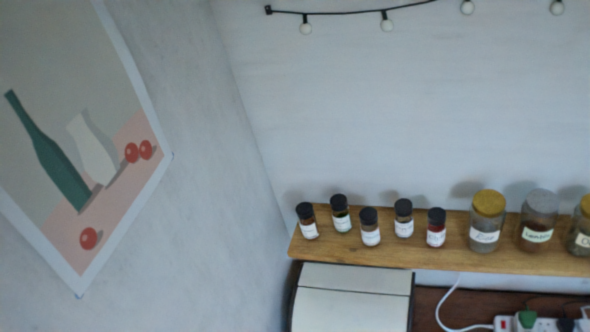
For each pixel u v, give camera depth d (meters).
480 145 0.823
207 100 0.764
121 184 0.542
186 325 0.708
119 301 0.544
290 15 0.728
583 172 0.794
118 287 0.543
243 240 0.931
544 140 0.769
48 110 0.420
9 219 0.368
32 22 0.388
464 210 0.963
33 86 0.398
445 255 0.881
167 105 0.646
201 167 0.754
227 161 0.850
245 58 0.820
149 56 0.593
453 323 1.100
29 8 0.383
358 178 0.982
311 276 1.124
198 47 0.722
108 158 0.519
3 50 0.358
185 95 0.693
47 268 0.427
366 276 1.090
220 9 0.751
